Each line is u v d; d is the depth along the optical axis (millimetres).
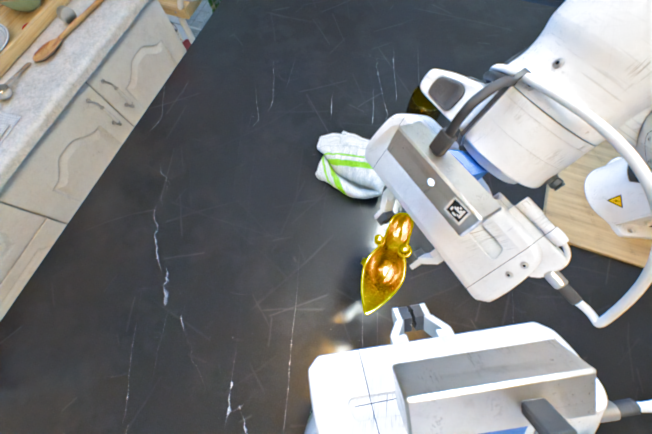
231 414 533
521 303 579
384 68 796
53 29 767
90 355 576
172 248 645
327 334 573
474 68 785
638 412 190
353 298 595
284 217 660
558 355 145
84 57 729
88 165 846
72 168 805
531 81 190
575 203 633
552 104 189
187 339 580
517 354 149
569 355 143
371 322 578
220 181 697
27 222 739
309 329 578
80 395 553
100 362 571
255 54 831
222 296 606
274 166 706
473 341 233
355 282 605
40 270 639
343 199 670
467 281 274
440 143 204
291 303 596
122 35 822
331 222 652
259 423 527
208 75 811
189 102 782
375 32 843
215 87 796
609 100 179
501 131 211
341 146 665
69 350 581
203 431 526
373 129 731
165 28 950
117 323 595
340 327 577
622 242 601
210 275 621
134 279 624
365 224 647
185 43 1622
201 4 2089
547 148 202
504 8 857
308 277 612
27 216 735
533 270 236
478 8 861
